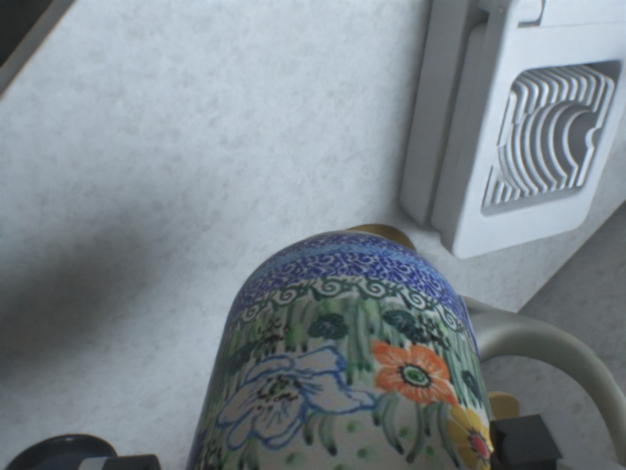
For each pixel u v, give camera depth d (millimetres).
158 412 373
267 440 142
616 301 463
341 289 177
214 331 358
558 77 305
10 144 255
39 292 297
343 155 332
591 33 289
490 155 303
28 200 271
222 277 340
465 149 305
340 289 177
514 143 338
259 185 319
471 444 148
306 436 140
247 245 336
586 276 484
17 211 271
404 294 179
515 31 269
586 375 174
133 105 269
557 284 495
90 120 265
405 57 316
